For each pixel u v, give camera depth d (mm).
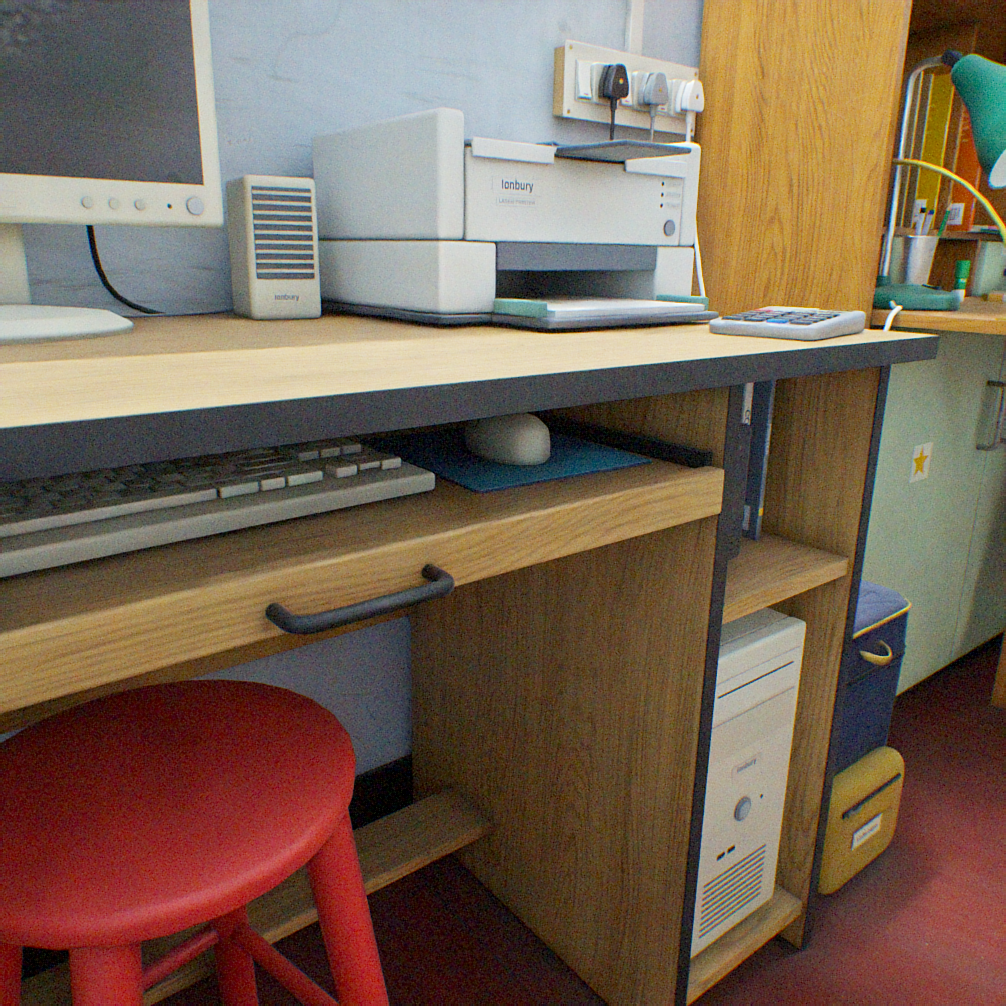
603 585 838
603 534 607
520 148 775
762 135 1216
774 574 835
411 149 764
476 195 764
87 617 395
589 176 842
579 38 1148
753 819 919
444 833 1049
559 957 1016
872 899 1116
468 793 1108
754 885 955
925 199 1450
